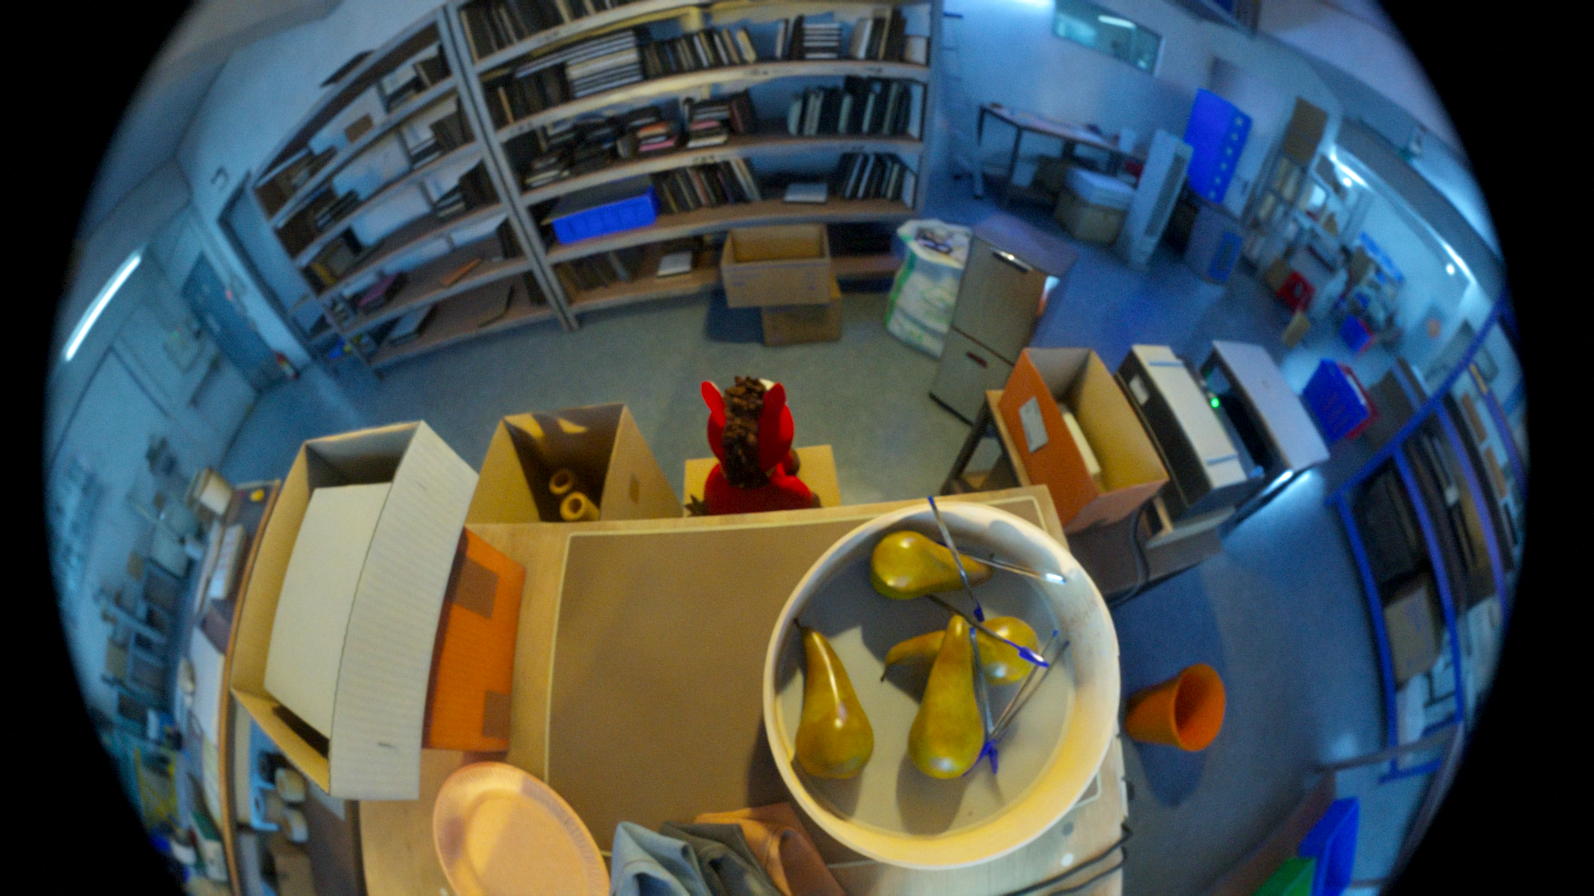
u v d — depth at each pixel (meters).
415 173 1.119
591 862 0.231
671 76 1.117
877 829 0.250
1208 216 2.002
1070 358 0.814
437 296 1.689
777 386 0.499
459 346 2.147
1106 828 0.215
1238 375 0.894
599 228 1.656
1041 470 0.774
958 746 0.238
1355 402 1.117
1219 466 0.528
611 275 2.002
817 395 1.678
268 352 2.213
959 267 1.403
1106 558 0.705
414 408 1.867
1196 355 1.765
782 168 2.113
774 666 0.308
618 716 0.324
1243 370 0.904
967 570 0.337
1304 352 1.839
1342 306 1.760
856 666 0.334
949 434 1.535
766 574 0.401
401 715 0.174
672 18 1.306
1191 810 0.604
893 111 1.321
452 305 2.162
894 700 0.314
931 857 0.201
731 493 0.639
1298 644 0.770
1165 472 0.598
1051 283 0.935
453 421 1.766
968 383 1.416
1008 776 0.260
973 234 1.033
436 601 0.240
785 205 1.692
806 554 0.410
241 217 1.069
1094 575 0.690
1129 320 1.931
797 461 0.775
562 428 0.789
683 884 0.209
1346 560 0.853
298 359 2.471
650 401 1.718
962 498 0.435
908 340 1.794
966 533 0.384
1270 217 2.169
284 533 0.215
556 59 1.022
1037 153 2.839
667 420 1.653
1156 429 0.670
